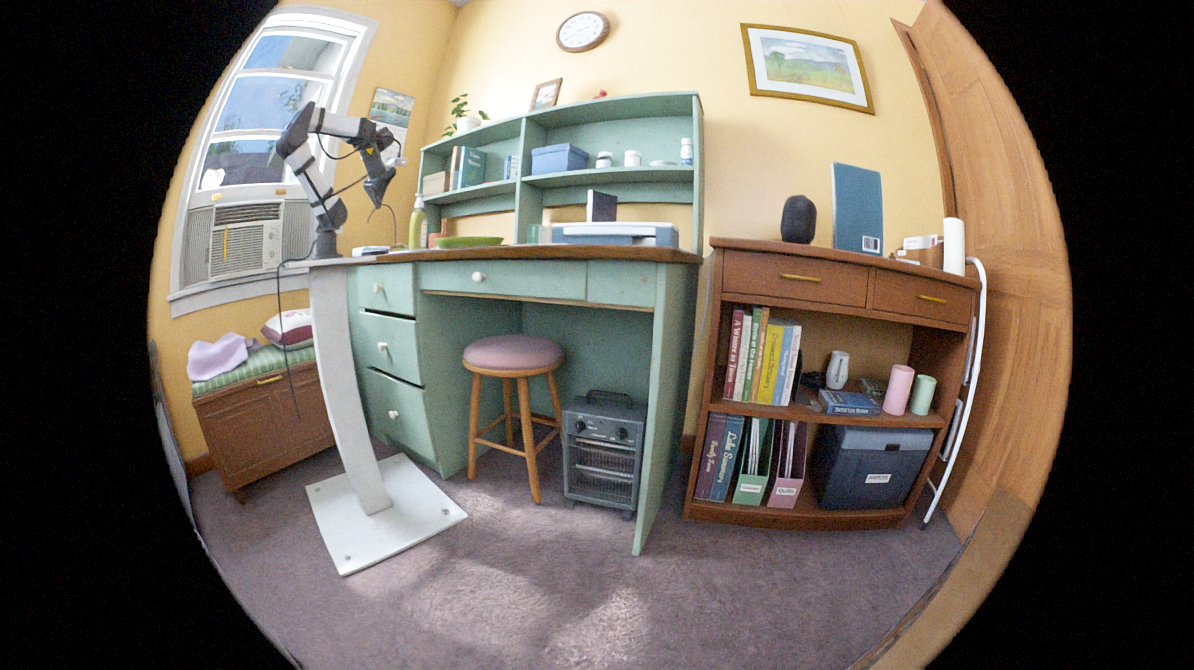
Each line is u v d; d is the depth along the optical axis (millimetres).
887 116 734
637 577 658
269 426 607
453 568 613
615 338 1232
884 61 647
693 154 971
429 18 1148
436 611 462
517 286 713
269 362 634
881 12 521
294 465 767
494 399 1235
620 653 429
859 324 906
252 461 506
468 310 1062
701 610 537
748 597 553
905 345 839
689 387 1225
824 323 957
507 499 935
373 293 922
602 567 692
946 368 580
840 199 637
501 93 1297
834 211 663
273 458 599
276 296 875
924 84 575
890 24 531
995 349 479
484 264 738
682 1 909
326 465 852
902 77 632
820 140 883
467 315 1060
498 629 460
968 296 470
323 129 469
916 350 784
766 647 389
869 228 624
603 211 1095
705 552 733
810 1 686
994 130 263
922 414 604
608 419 855
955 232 469
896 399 636
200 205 356
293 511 556
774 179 983
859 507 688
